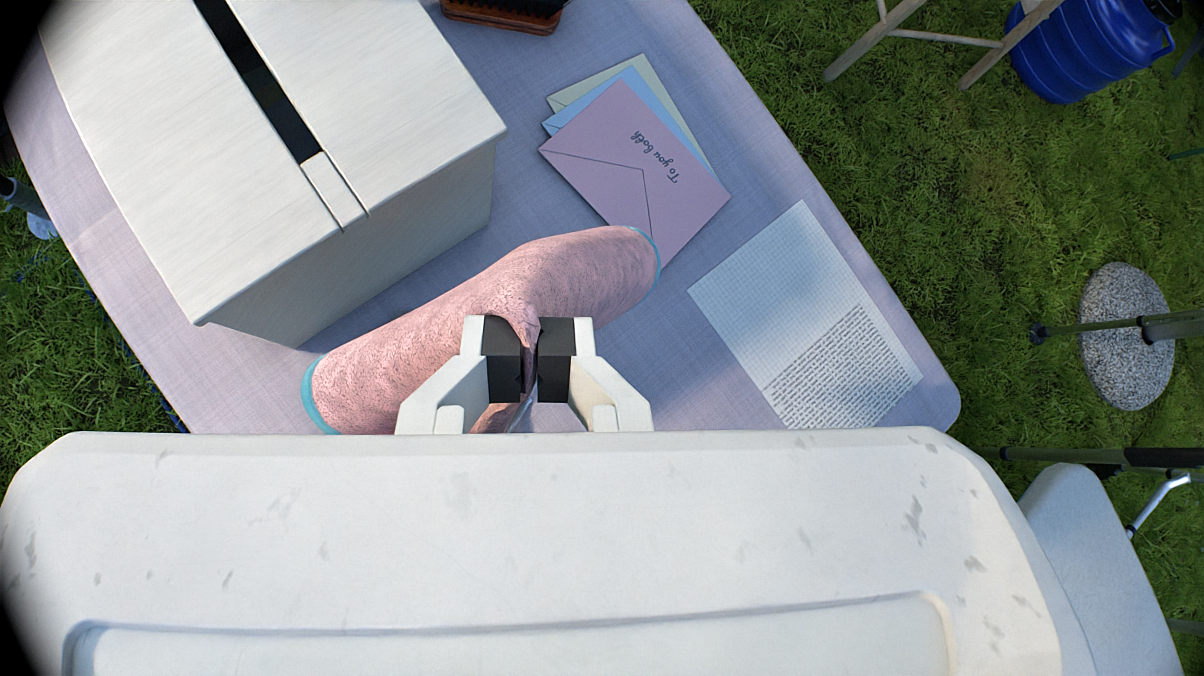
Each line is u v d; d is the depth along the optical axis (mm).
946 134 1619
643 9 584
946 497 114
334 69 317
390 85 325
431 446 109
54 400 999
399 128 324
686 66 590
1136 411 1746
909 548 105
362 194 316
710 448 116
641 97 569
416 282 505
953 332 1558
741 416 573
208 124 297
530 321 146
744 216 593
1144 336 1661
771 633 94
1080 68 1550
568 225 545
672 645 91
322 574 89
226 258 295
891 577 101
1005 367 1603
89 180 439
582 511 103
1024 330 1617
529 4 514
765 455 117
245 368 463
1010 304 1618
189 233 291
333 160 314
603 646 89
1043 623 91
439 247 489
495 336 146
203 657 79
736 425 571
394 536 95
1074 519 683
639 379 549
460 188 392
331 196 312
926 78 1616
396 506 99
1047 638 88
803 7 1529
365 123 319
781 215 603
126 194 283
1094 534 692
